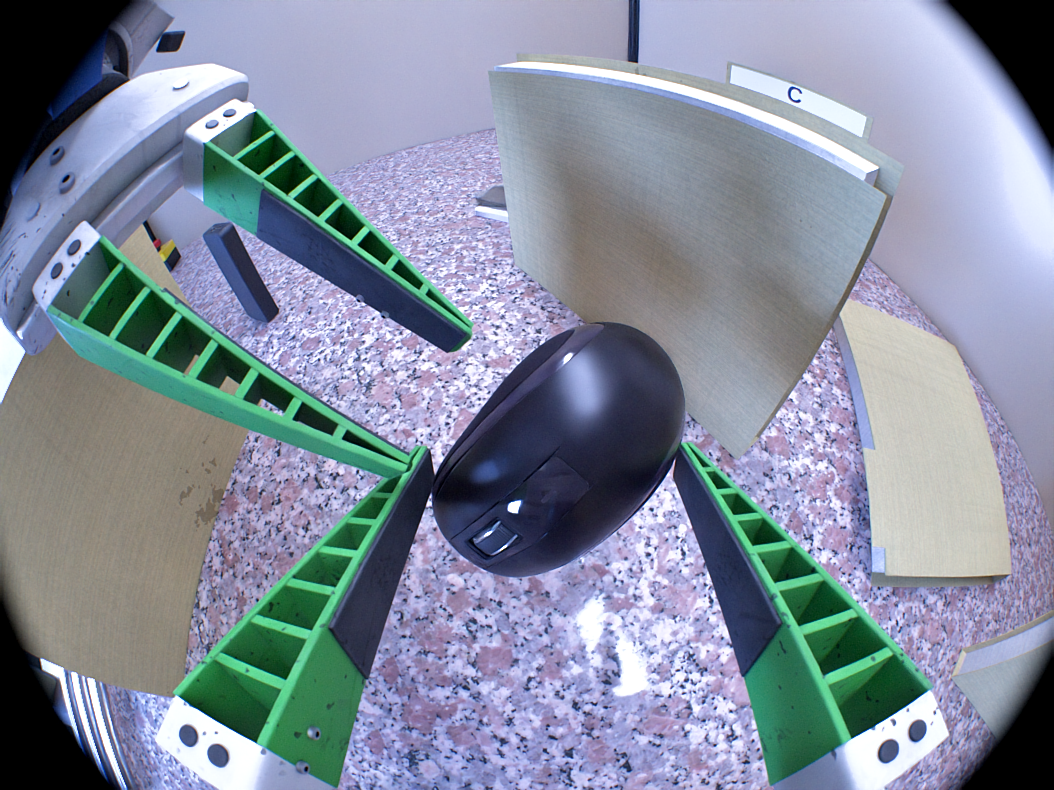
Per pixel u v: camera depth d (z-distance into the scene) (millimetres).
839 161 101
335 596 63
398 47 541
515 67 216
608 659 194
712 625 200
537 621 211
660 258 228
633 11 582
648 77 171
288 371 341
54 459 90
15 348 480
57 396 95
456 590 223
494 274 405
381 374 330
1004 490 199
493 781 149
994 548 148
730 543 79
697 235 192
